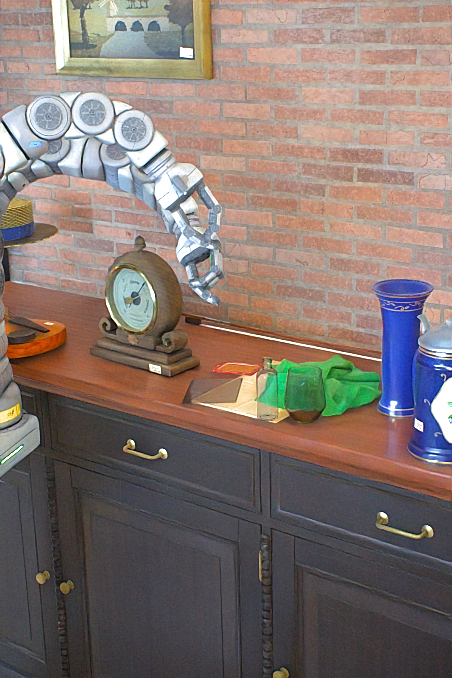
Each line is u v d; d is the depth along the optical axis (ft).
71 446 8.071
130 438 7.663
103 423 7.794
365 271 8.423
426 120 7.785
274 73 8.451
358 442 6.518
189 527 7.527
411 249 8.132
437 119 7.733
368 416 6.909
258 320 9.195
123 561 8.064
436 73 7.642
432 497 6.251
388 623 6.694
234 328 8.796
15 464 7.701
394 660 6.743
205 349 8.298
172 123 9.198
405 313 6.655
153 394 7.395
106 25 9.305
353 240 8.423
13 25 10.041
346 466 6.500
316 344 8.340
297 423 6.829
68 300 9.745
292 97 8.409
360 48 7.959
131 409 7.511
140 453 7.492
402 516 6.413
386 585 6.621
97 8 9.316
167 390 7.462
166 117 9.230
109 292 8.022
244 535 7.236
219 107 8.863
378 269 8.348
